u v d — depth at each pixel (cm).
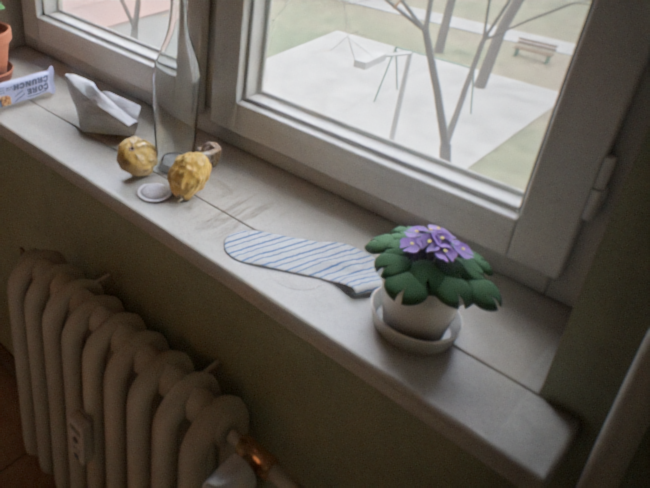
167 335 124.8
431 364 75.8
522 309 84.0
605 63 70.9
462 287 71.6
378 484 95.6
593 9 70.1
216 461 126.2
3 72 140.9
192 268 111.8
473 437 68.6
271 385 106.2
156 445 102.9
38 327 126.3
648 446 66.5
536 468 65.4
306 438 104.1
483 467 81.4
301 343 97.7
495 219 84.9
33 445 148.7
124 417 112.9
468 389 73.0
